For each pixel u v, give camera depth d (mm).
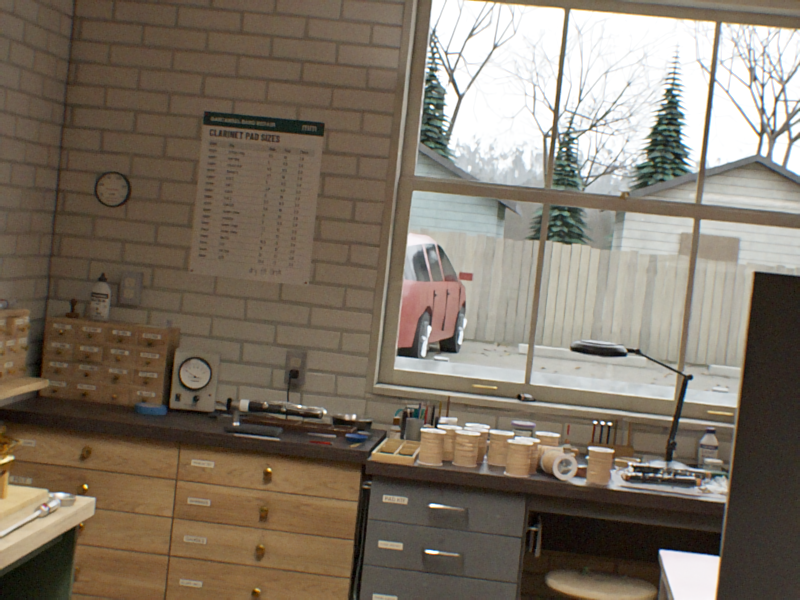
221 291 5331
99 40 5343
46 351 5227
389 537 4583
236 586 4818
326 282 5294
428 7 5367
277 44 5282
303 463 4784
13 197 4948
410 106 5384
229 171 5311
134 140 5342
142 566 4845
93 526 4856
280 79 5287
